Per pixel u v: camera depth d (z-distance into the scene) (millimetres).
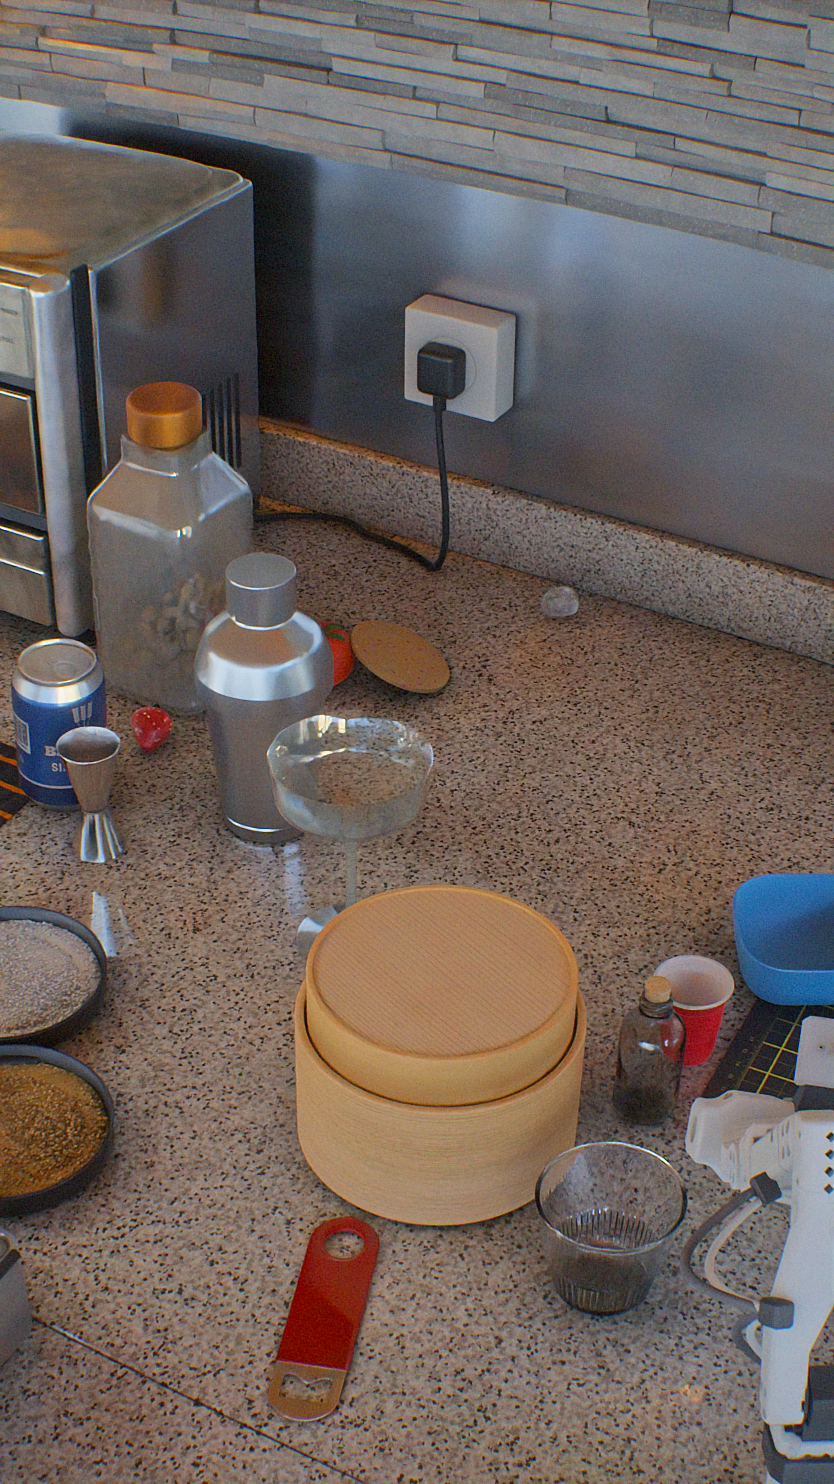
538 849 1485
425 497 1804
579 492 1735
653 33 1474
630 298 1615
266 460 1873
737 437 1631
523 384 1708
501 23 1534
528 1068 1151
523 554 1783
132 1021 1335
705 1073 1302
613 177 1546
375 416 1801
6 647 1691
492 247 1654
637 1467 1057
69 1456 1057
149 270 1588
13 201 1595
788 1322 869
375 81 1602
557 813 1520
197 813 1515
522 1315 1143
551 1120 1181
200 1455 1061
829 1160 875
